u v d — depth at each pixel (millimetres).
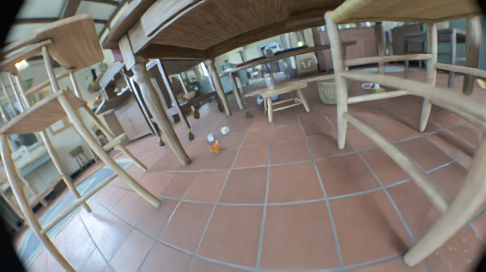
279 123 787
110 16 1229
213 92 1449
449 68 130
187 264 214
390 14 159
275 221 278
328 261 162
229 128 975
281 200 327
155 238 286
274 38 7716
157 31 333
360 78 224
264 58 1122
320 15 652
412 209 152
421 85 89
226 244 252
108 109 1510
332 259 163
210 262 216
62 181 996
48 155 818
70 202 560
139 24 321
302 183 355
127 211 410
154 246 260
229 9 367
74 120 221
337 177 327
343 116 354
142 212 395
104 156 290
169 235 294
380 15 176
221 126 1082
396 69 1333
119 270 177
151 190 521
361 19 214
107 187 664
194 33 470
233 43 1000
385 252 124
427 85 81
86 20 172
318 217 251
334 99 779
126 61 395
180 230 307
